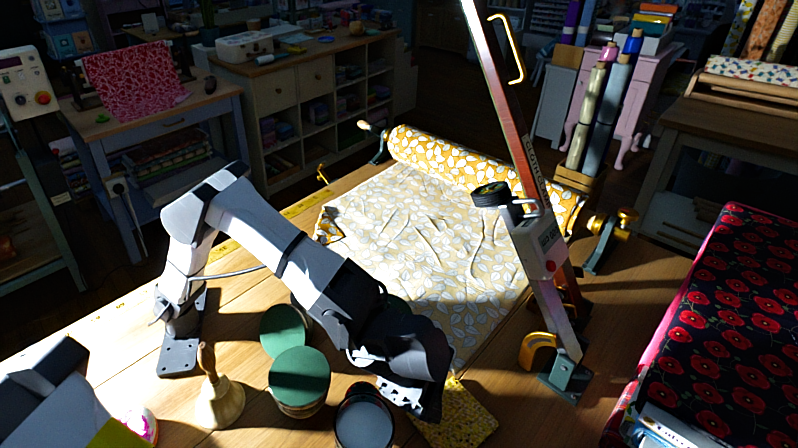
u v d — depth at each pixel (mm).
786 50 2173
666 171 2152
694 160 2191
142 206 2314
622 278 890
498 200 662
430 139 1204
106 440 277
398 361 475
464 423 643
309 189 2766
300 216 1129
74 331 836
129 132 1970
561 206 937
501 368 727
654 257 938
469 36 4779
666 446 490
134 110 2050
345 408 554
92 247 2357
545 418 652
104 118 1944
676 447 483
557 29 4269
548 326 674
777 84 1693
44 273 1894
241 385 723
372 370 509
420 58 5181
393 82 3158
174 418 679
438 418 590
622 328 785
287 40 2795
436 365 465
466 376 718
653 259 933
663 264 919
